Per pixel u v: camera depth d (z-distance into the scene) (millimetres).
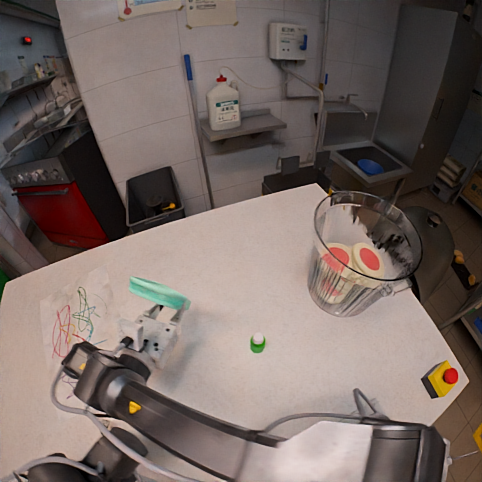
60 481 96
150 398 157
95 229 1408
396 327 502
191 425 131
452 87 1017
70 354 224
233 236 732
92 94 835
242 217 787
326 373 451
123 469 163
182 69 942
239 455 107
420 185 1869
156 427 136
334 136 1627
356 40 1048
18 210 1712
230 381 454
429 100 1117
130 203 1148
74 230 1480
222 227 759
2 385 370
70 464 117
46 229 1576
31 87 1962
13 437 281
